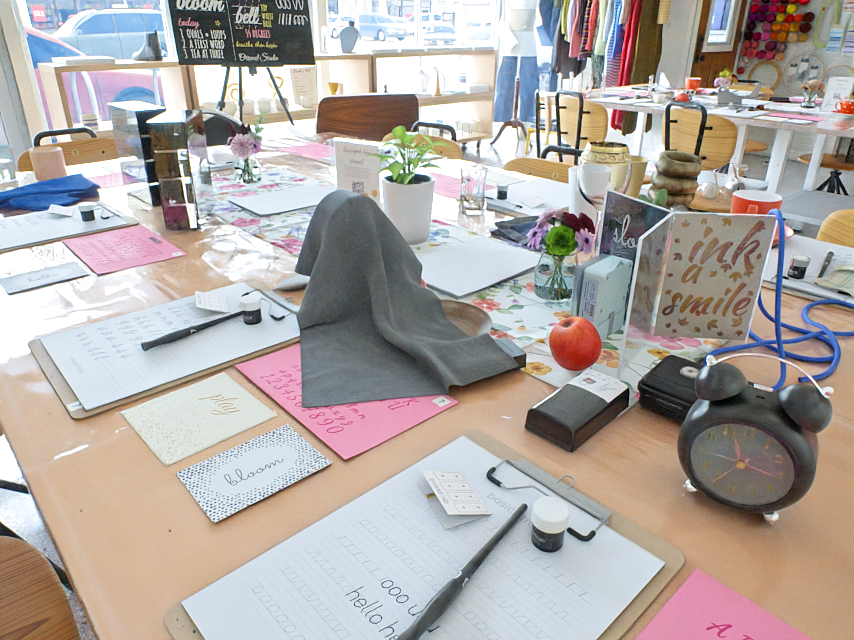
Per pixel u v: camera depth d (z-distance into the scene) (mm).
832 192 3751
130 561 495
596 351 741
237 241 1137
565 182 1772
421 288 916
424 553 498
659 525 535
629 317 717
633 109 3259
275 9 3370
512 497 557
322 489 574
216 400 706
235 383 739
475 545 506
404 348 771
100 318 899
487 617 444
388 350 814
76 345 812
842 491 574
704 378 520
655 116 5481
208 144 2552
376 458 615
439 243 1208
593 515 536
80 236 1240
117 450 623
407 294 895
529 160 1849
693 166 1298
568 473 596
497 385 740
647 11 4870
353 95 2621
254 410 688
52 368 762
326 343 828
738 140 3278
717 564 496
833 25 5212
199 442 635
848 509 552
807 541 518
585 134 2742
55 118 3753
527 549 502
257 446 629
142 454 618
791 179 5056
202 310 910
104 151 2143
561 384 740
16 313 912
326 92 5244
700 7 5059
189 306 925
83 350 799
